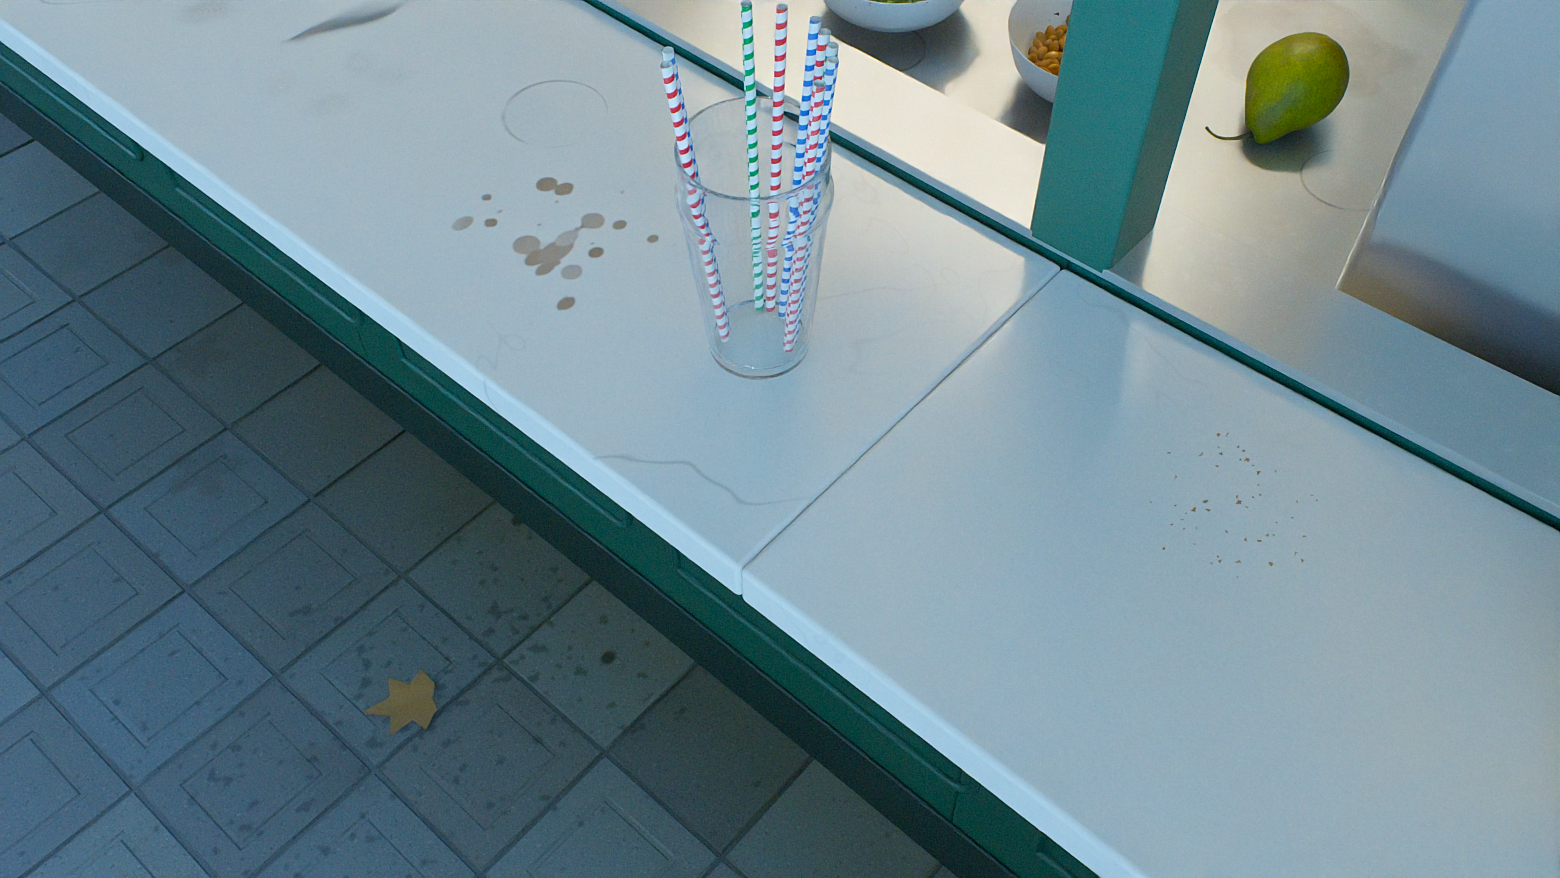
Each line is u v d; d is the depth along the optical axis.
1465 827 0.636
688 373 0.812
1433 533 0.735
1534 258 0.770
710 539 0.736
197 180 0.948
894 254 0.873
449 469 1.996
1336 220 0.959
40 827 1.673
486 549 1.907
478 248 0.880
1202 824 0.636
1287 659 0.689
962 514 0.745
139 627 1.838
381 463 2.005
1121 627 0.700
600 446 0.777
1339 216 0.962
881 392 0.801
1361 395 0.778
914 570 0.722
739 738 1.723
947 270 0.864
